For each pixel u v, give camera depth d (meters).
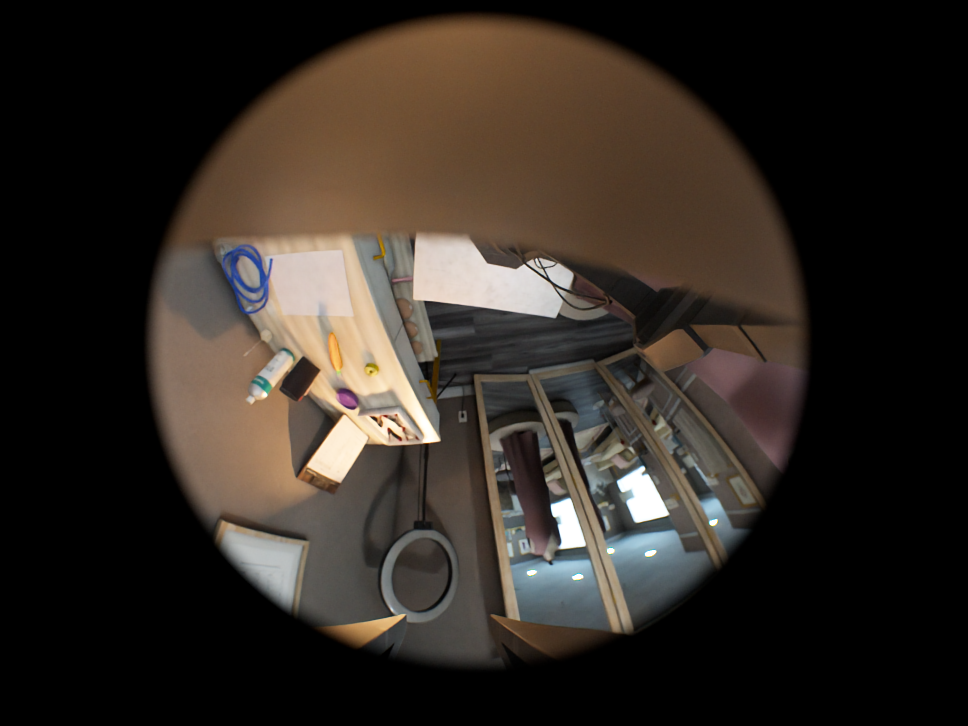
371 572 0.509
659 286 0.560
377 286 0.444
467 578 0.627
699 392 1.107
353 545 0.510
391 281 0.921
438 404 1.705
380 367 0.529
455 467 1.216
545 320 1.495
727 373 0.308
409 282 0.982
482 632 0.370
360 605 0.333
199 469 0.140
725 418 0.829
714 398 0.953
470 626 0.400
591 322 1.558
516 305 0.572
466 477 1.151
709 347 0.072
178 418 0.128
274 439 0.385
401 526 0.873
